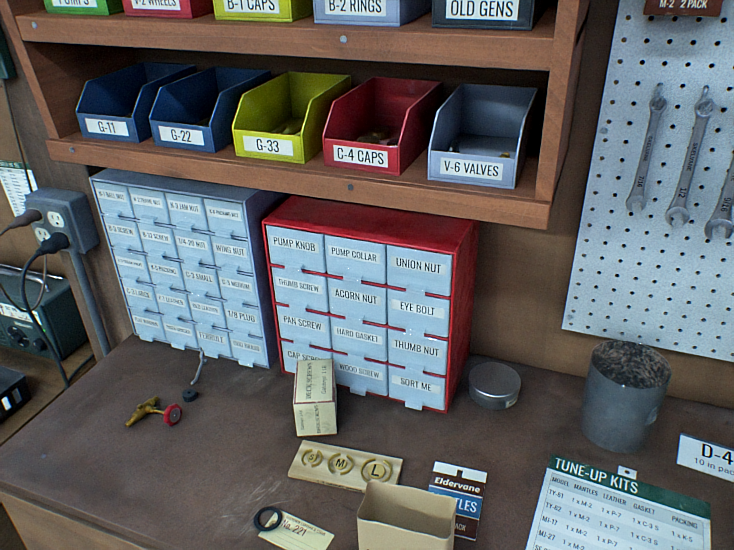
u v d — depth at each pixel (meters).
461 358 1.003
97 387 1.036
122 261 1.063
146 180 0.971
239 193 0.916
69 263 1.178
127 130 0.867
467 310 0.977
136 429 0.950
